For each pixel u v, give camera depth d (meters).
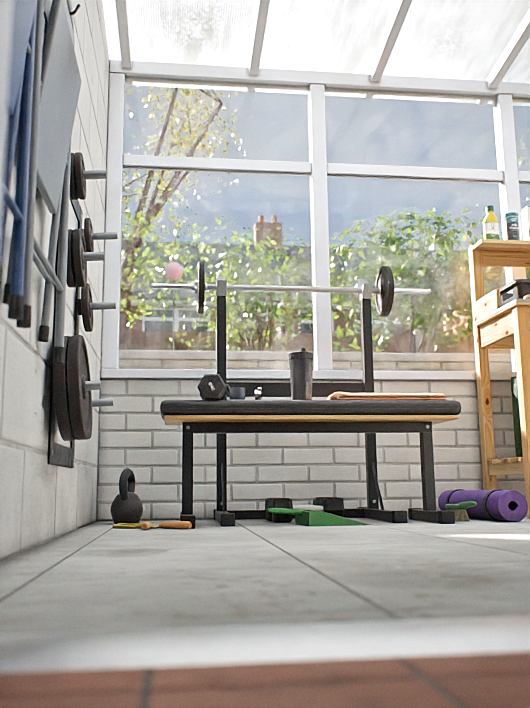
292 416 2.602
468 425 3.298
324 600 0.885
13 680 0.533
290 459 3.175
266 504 2.894
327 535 2.024
